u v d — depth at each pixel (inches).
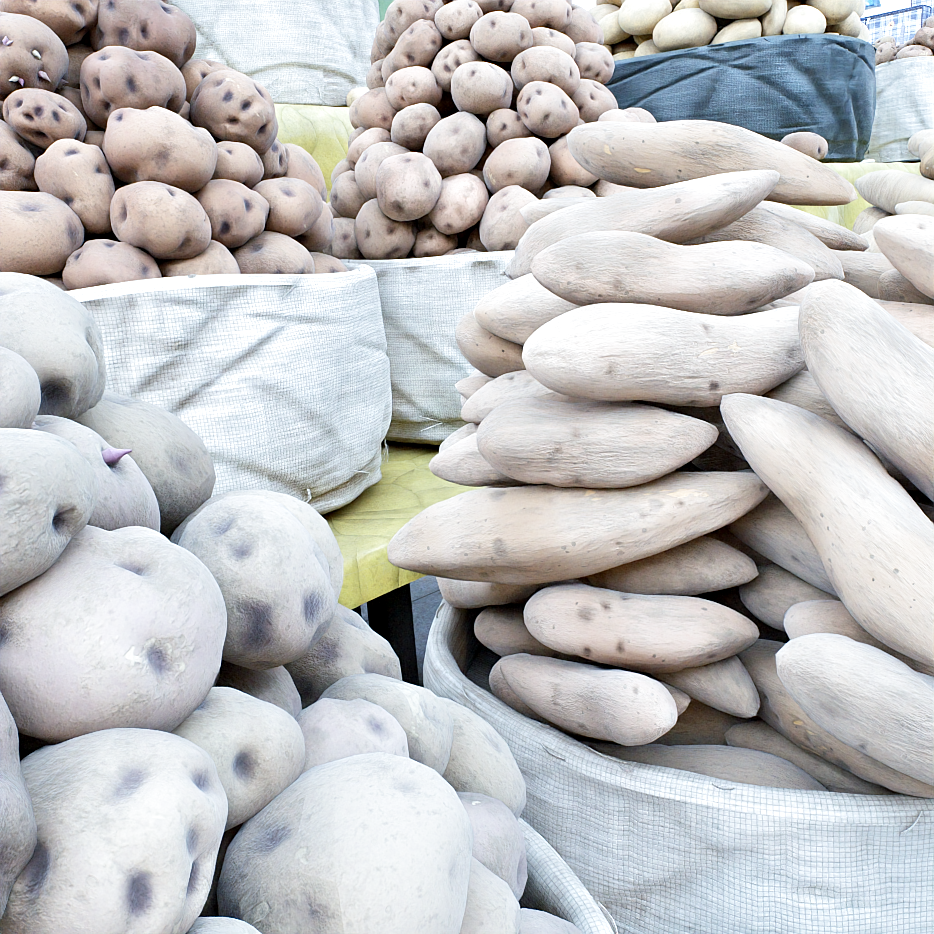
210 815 7.50
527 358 18.08
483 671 28.47
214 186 28.92
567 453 18.49
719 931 18.26
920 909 17.48
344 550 29.57
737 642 18.90
